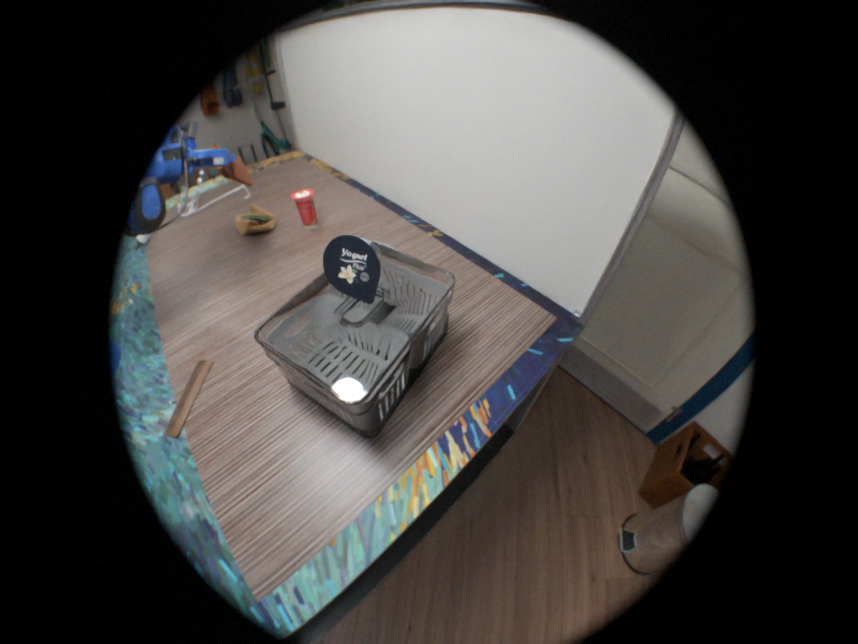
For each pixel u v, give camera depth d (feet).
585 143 1.647
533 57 1.575
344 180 3.878
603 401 4.836
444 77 2.107
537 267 2.406
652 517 3.045
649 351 3.788
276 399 1.786
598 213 1.812
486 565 3.362
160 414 1.659
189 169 1.933
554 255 2.228
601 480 4.025
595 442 4.401
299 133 4.457
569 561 3.368
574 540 3.528
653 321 3.557
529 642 2.786
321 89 3.384
